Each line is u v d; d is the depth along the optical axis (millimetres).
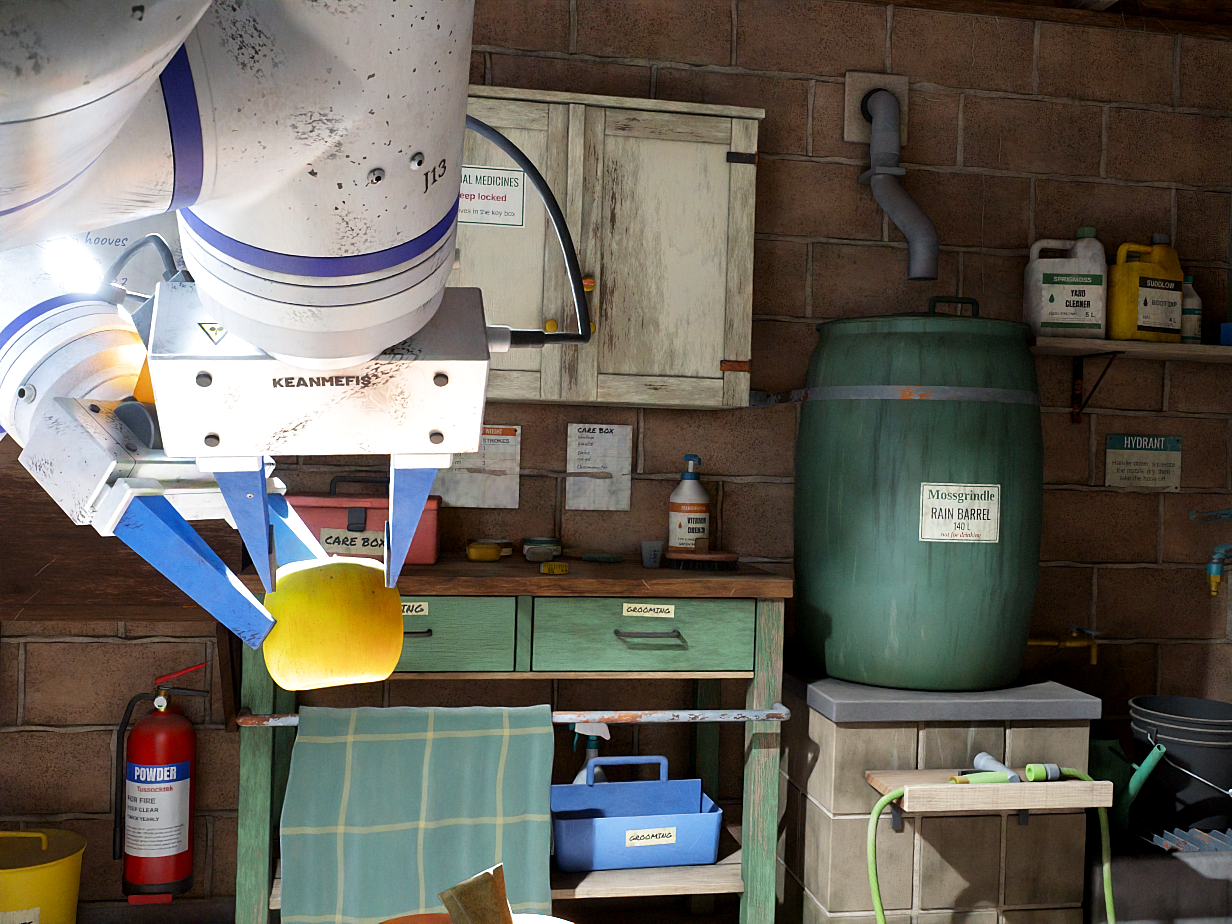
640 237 2646
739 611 2411
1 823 2683
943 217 3053
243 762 2248
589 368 2623
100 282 722
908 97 3015
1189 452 3185
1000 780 2275
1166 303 2983
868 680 2519
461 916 496
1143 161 3148
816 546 2589
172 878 2595
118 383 694
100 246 2688
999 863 2457
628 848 2505
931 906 2432
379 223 389
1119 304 2975
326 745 2189
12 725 2682
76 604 2482
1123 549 3155
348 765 2196
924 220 2694
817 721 2489
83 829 2714
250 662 2247
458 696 2857
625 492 2913
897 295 3034
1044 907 2482
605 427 2902
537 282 2608
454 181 412
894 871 2420
